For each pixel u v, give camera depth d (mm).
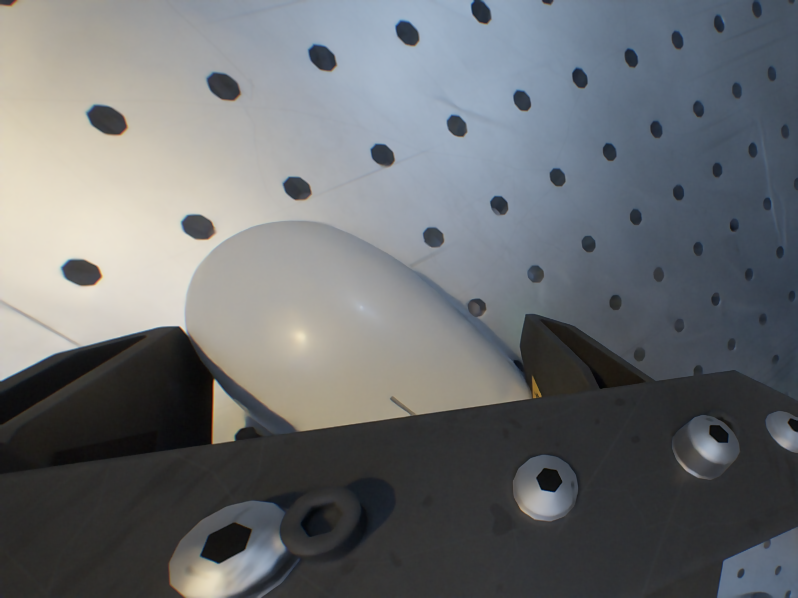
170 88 80
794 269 180
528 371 108
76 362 59
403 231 104
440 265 109
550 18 113
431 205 106
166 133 81
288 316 71
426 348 82
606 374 97
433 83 102
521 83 112
